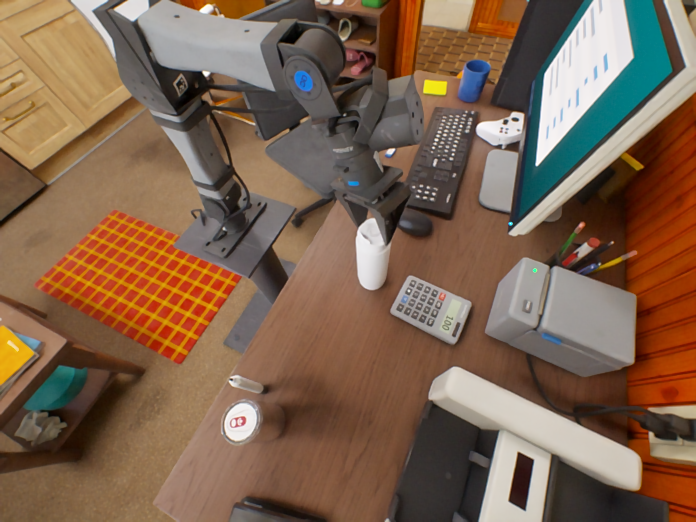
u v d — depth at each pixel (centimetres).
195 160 50.8
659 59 33.2
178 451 113.2
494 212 74.3
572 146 45.2
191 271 152.5
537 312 48.2
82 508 105.3
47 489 108.4
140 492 107.2
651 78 33.4
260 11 101.9
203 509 46.5
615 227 71.0
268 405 45.9
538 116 64.9
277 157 129.4
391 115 32.9
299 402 53.8
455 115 91.3
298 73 30.8
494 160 81.8
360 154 38.8
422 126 36.5
